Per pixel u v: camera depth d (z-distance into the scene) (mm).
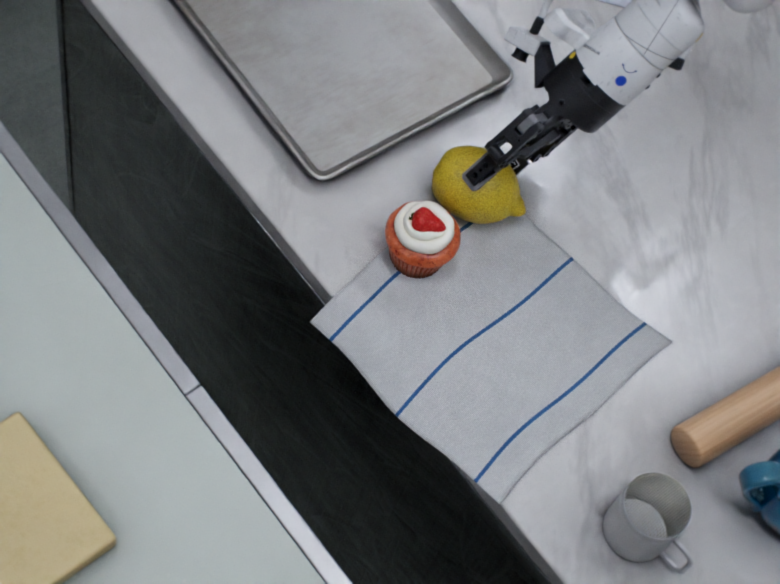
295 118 1573
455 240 1474
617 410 1471
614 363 1494
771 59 1715
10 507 1280
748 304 1554
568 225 1565
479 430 1437
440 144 1588
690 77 1684
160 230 1826
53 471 1301
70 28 1714
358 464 1677
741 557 1418
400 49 1638
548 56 1474
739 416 1439
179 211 1732
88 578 1282
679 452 1451
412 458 1535
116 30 1594
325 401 1659
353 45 1630
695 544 1417
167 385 1377
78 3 1644
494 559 1494
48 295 1401
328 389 1632
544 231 1557
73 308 1399
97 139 1844
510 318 1500
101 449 1338
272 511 1341
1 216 1433
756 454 1473
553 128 1464
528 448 1435
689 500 1355
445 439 1426
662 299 1540
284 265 1549
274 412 1828
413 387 1446
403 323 1478
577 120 1441
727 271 1569
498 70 1637
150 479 1332
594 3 1714
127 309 1412
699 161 1631
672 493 1340
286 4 1642
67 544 1273
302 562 1318
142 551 1300
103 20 1607
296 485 1908
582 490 1425
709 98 1674
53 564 1263
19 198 1445
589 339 1503
